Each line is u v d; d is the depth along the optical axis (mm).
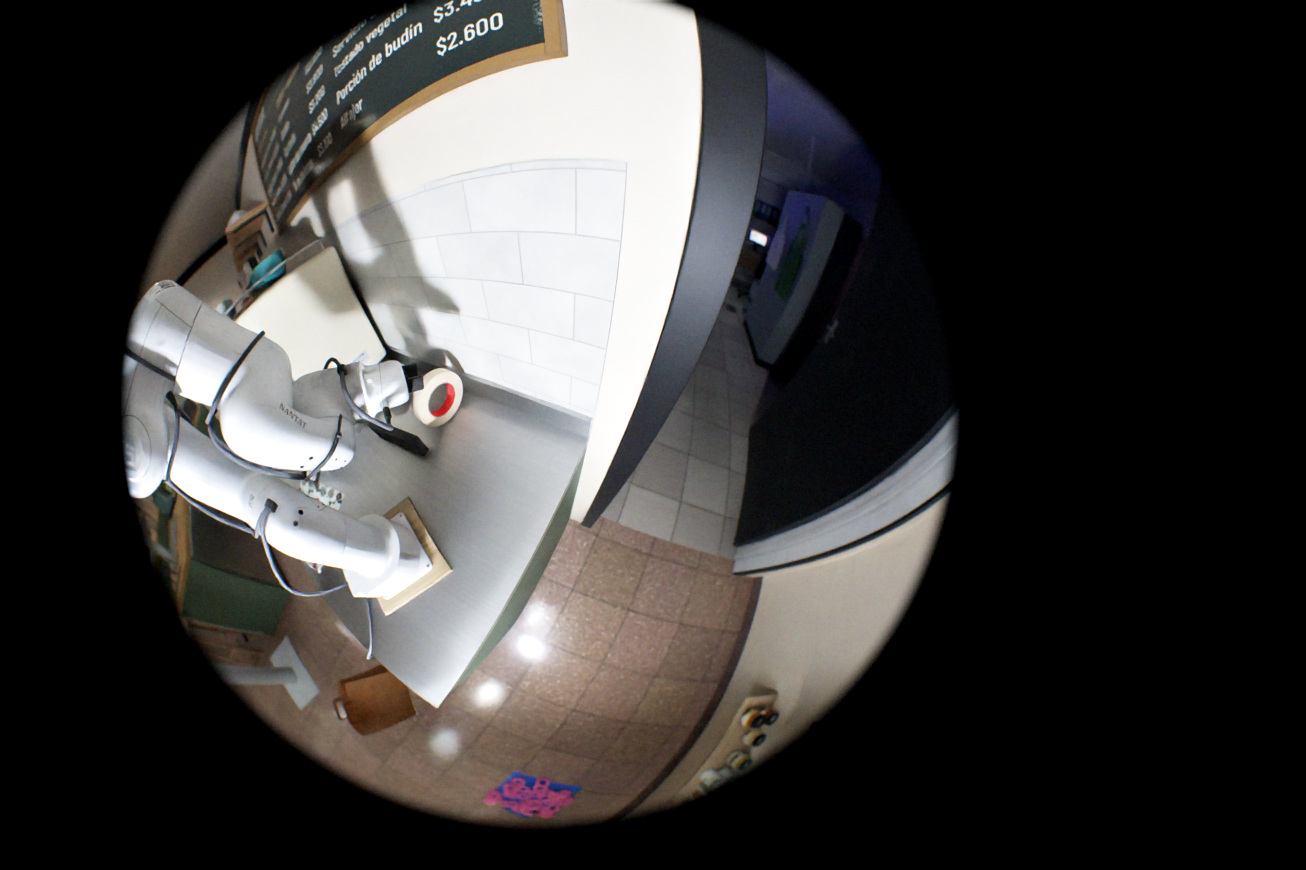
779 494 783
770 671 283
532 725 496
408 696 539
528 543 377
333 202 297
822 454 560
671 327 250
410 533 361
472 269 321
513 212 229
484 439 511
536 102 118
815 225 698
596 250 228
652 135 113
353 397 226
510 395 515
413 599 308
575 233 223
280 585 717
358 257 403
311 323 394
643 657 708
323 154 180
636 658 711
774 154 1143
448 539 383
